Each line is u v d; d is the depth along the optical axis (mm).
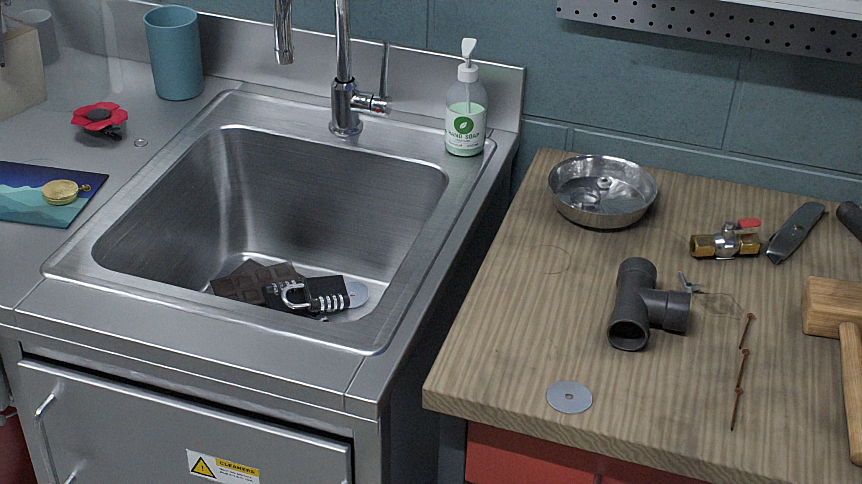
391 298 1304
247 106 1671
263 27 1667
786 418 1189
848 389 1192
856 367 1213
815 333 1294
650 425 1175
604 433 1166
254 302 1622
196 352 1224
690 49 1481
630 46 1507
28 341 1301
